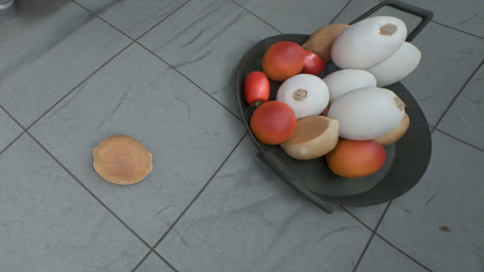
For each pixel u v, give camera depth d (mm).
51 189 411
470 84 512
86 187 414
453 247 402
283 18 560
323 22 562
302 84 400
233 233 398
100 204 407
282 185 426
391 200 391
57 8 538
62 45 503
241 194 419
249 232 399
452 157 456
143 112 459
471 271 392
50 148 432
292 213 411
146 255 385
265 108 400
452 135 472
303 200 419
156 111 461
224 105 471
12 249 380
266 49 509
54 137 439
